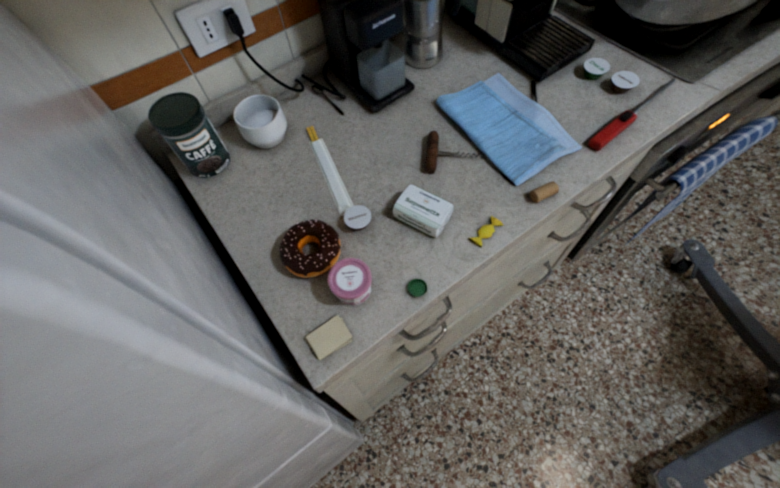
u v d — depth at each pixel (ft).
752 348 4.586
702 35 2.810
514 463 4.352
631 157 2.574
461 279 2.195
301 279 2.237
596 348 4.854
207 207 2.502
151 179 2.020
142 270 0.977
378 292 2.174
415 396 4.710
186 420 1.130
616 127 2.524
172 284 1.143
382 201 2.450
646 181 3.565
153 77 2.399
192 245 1.885
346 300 2.071
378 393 3.755
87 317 0.645
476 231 2.315
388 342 2.508
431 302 2.155
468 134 2.596
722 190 5.759
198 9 2.266
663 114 2.631
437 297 2.157
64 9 2.031
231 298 1.951
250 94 2.783
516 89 2.803
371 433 4.558
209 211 2.487
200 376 0.999
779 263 5.244
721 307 4.764
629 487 4.227
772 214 5.551
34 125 1.005
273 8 2.534
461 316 3.531
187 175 2.629
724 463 4.039
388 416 4.629
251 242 2.367
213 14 2.324
